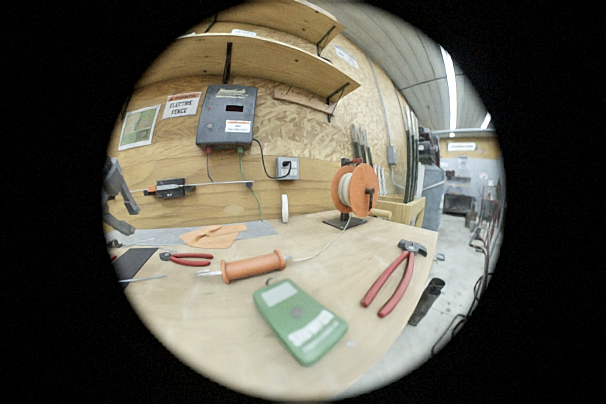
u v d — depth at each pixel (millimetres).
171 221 358
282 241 364
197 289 131
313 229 466
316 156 707
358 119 882
